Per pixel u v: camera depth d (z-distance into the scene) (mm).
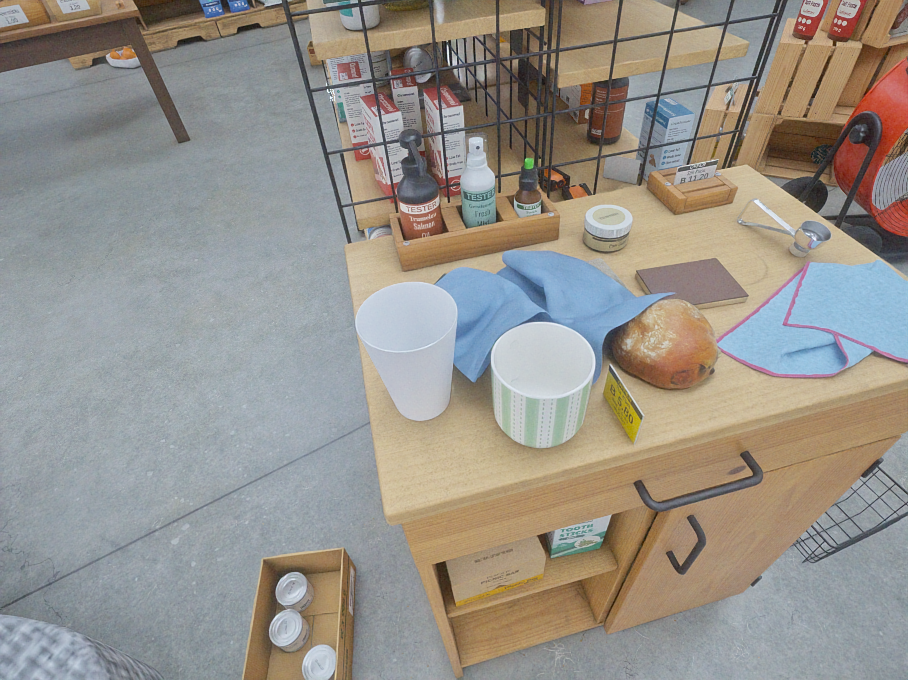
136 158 3042
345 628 1091
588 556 844
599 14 867
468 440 485
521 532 563
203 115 3451
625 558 792
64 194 2782
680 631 1108
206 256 2259
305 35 4656
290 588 1172
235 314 1966
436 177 818
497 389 433
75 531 1379
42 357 1875
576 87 1090
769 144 2515
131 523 1383
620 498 563
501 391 426
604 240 657
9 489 1487
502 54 1489
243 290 2068
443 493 448
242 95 3669
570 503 540
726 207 726
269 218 2447
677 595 949
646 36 663
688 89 730
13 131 3502
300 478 1442
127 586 1265
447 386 484
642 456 476
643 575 800
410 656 1113
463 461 469
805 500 731
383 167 750
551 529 578
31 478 1508
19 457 1565
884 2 1850
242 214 2492
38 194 2804
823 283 586
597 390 515
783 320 562
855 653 1057
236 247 2292
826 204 2190
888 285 561
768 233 676
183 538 1342
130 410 1665
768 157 2482
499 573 752
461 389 529
